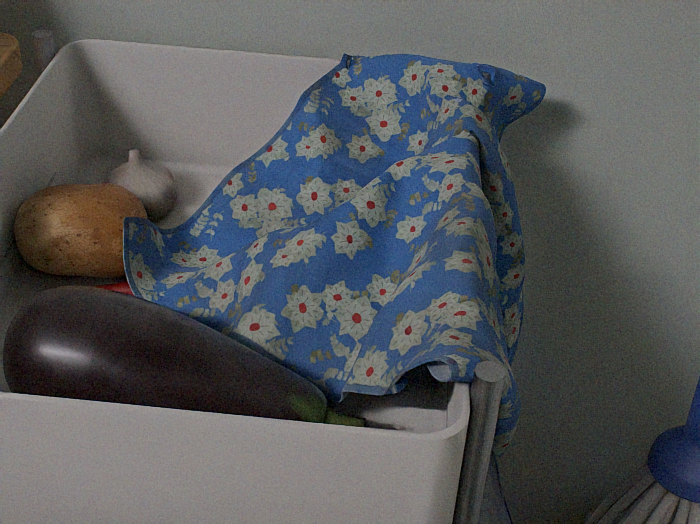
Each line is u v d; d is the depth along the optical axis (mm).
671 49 743
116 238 644
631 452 990
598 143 794
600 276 869
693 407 713
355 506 473
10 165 645
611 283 872
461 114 666
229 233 696
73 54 737
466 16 742
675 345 906
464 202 589
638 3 725
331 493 469
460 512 505
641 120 779
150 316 540
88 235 637
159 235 685
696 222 828
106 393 521
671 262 854
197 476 470
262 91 749
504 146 803
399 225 623
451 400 532
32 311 538
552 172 813
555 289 881
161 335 532
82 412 452
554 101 776
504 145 802
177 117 769
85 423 456
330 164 688
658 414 957
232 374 533
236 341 561
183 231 704
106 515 493
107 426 456
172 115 768
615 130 786
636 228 837
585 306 890
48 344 525
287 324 583
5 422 460
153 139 782
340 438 447
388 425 586
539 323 905
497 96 703
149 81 753
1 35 749
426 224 613
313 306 590
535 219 841
